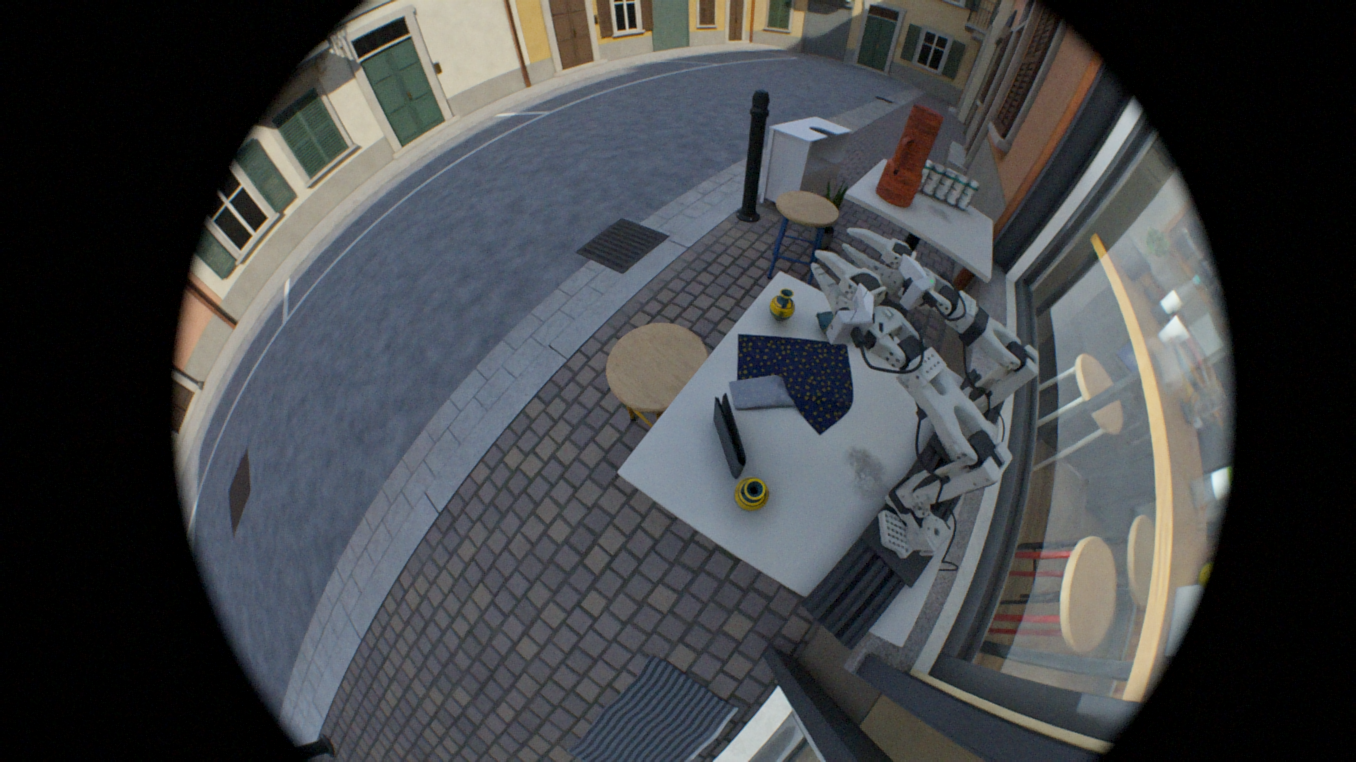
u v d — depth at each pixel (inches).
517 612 40.45
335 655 29.65
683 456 21.76
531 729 31.76
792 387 23.39
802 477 21.14
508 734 30.81
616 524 47.15
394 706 28.45
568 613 41.17
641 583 43.43
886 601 16.43
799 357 25.01
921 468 20.01
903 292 14.51
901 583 16.85
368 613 36.00
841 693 24.26
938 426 11.46
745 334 25.88
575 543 45.60
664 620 41.26
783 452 21.87
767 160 69.33
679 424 22.71
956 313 13.40
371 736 23.04
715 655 39.13
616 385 36.91
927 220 35.58
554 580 43.06
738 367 24.58
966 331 13.57
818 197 55.03
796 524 19.85
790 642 39.73
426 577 41.27
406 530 44.26
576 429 53.65
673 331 40.08
